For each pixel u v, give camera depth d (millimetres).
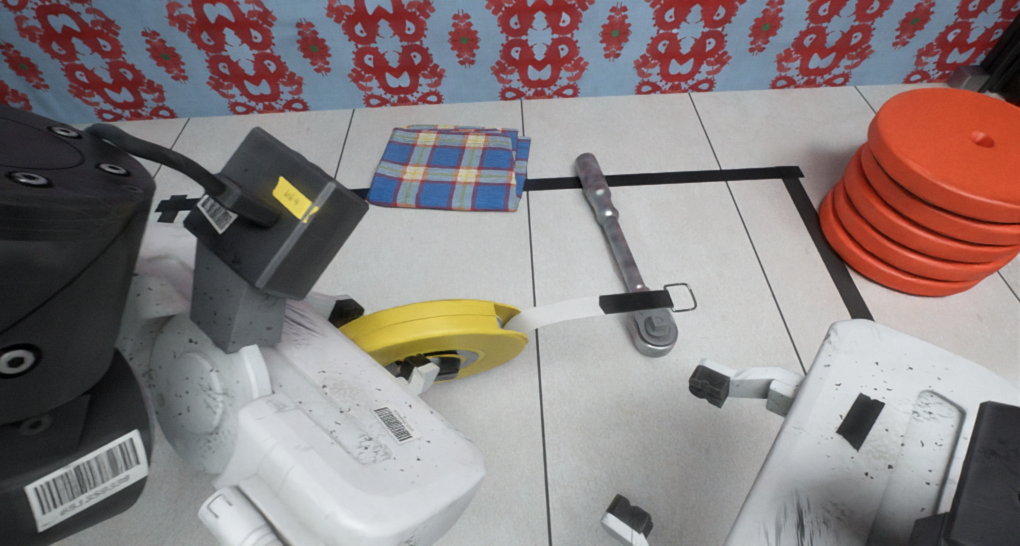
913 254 415
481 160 556
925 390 191
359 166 578
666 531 340
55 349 95
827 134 587
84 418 113
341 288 473
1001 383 185
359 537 139
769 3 549
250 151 151
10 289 83
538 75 617
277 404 163
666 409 392
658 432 381
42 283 87
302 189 144
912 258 415
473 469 184
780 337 427
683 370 411
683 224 508
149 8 529
